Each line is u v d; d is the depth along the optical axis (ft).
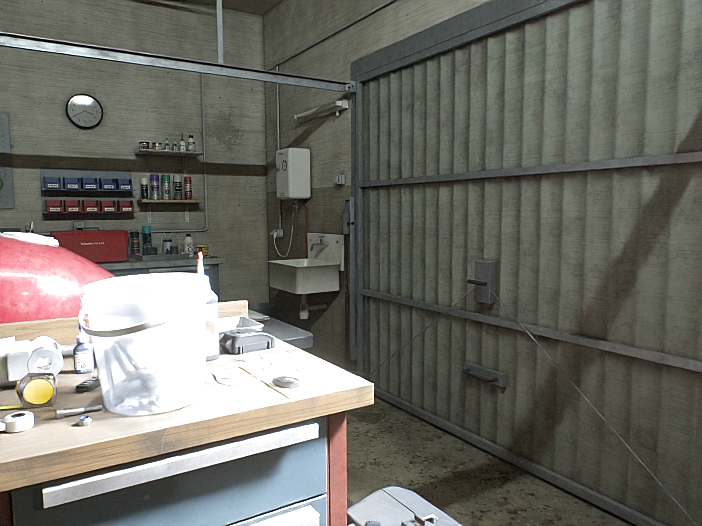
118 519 2.656
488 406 8.788
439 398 9.776
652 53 6.228
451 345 9.398
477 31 8.355
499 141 8.273
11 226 12.478
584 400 7.264
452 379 9.432
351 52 11.566
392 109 10.457
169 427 2.650
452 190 9.211
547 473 7.711
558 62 7.319
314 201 13.360
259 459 3.043
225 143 15.022
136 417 2.773
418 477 7.985
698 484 6.101
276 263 12.658
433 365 9.899
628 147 6.564
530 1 7.606
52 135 12.770
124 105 13.557
